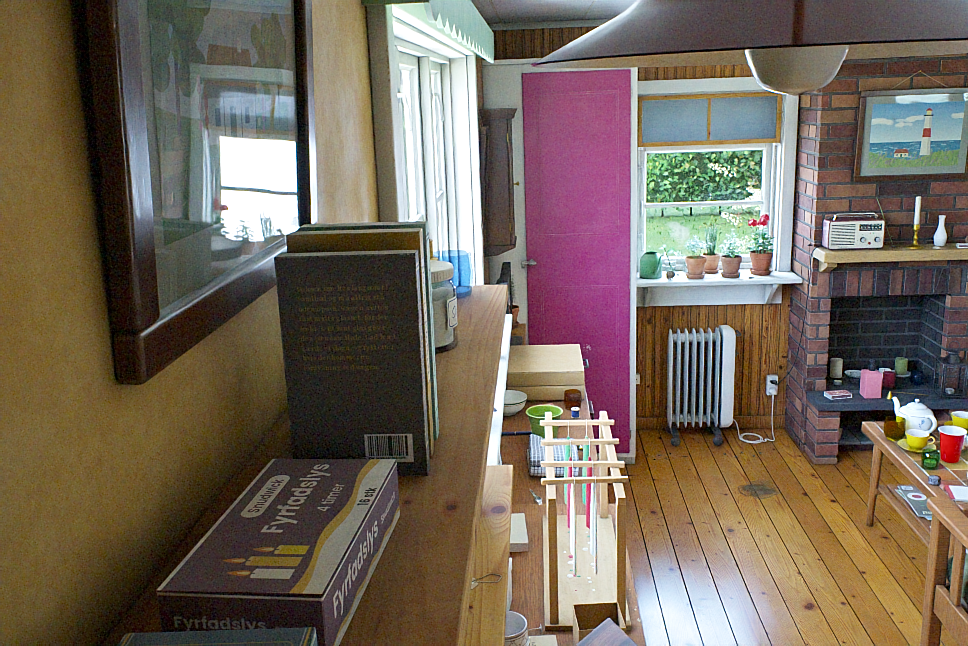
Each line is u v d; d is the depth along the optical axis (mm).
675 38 421
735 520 3921
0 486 411
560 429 3015
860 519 3890
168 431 597
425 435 696
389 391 688
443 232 3426
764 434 4869
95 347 502
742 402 4941
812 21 399
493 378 938
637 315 4853
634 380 4420
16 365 426
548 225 4245
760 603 3289
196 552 510
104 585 506
